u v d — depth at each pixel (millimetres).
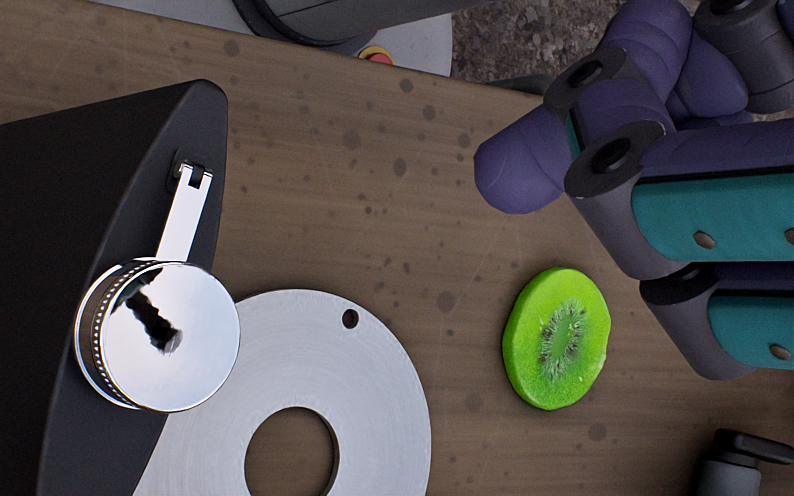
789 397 496
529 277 414
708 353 127
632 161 119
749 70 147
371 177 377
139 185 213
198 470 339
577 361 419
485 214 403
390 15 1037
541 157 158
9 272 239
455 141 396
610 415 437
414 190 386
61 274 217
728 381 474
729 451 450
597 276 433
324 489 367
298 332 358
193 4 1101
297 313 358
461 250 397
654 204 115
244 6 1123
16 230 247
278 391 354
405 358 380
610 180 119
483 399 403
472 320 400
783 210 104
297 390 358
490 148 161
